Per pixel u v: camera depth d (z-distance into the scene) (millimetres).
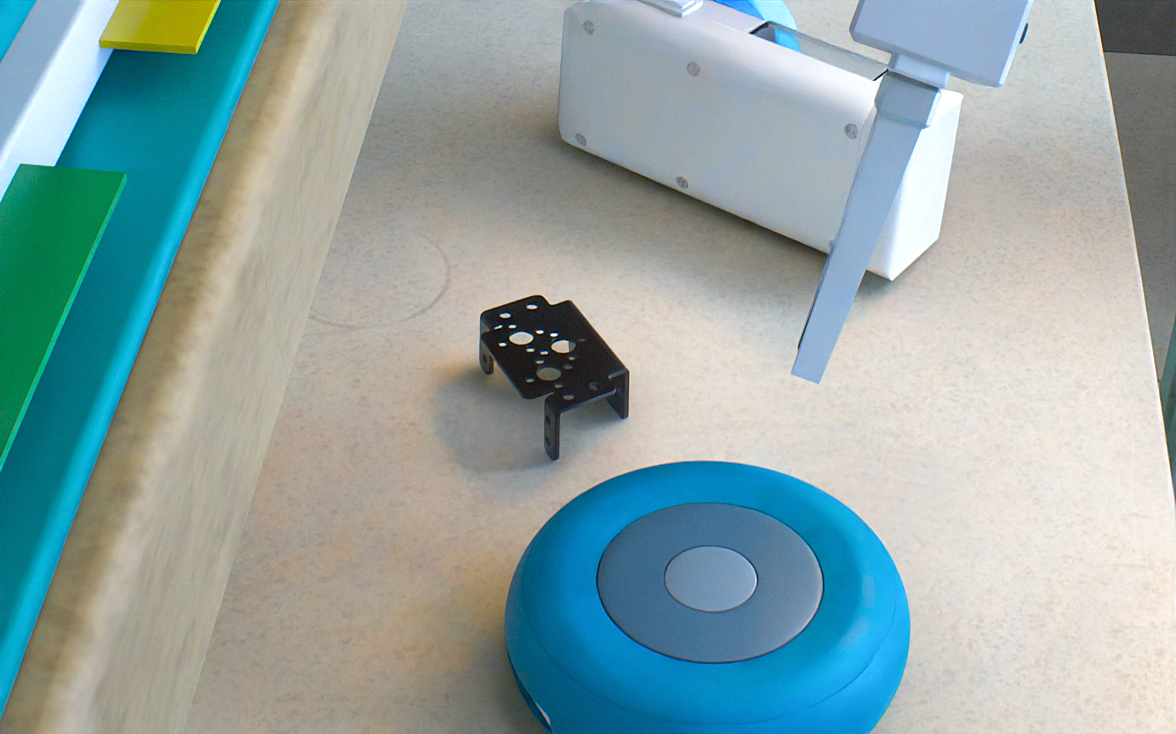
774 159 803
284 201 188
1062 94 916
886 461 722
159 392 158
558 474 713
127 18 189
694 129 820
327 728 613
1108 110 907
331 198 210
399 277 799
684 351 769
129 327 160
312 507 694
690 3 831
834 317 591
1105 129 895
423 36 941
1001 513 701
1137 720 622
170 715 153
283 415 731
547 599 604
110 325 160
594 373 719
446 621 653
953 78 925
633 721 572
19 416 142
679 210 840
